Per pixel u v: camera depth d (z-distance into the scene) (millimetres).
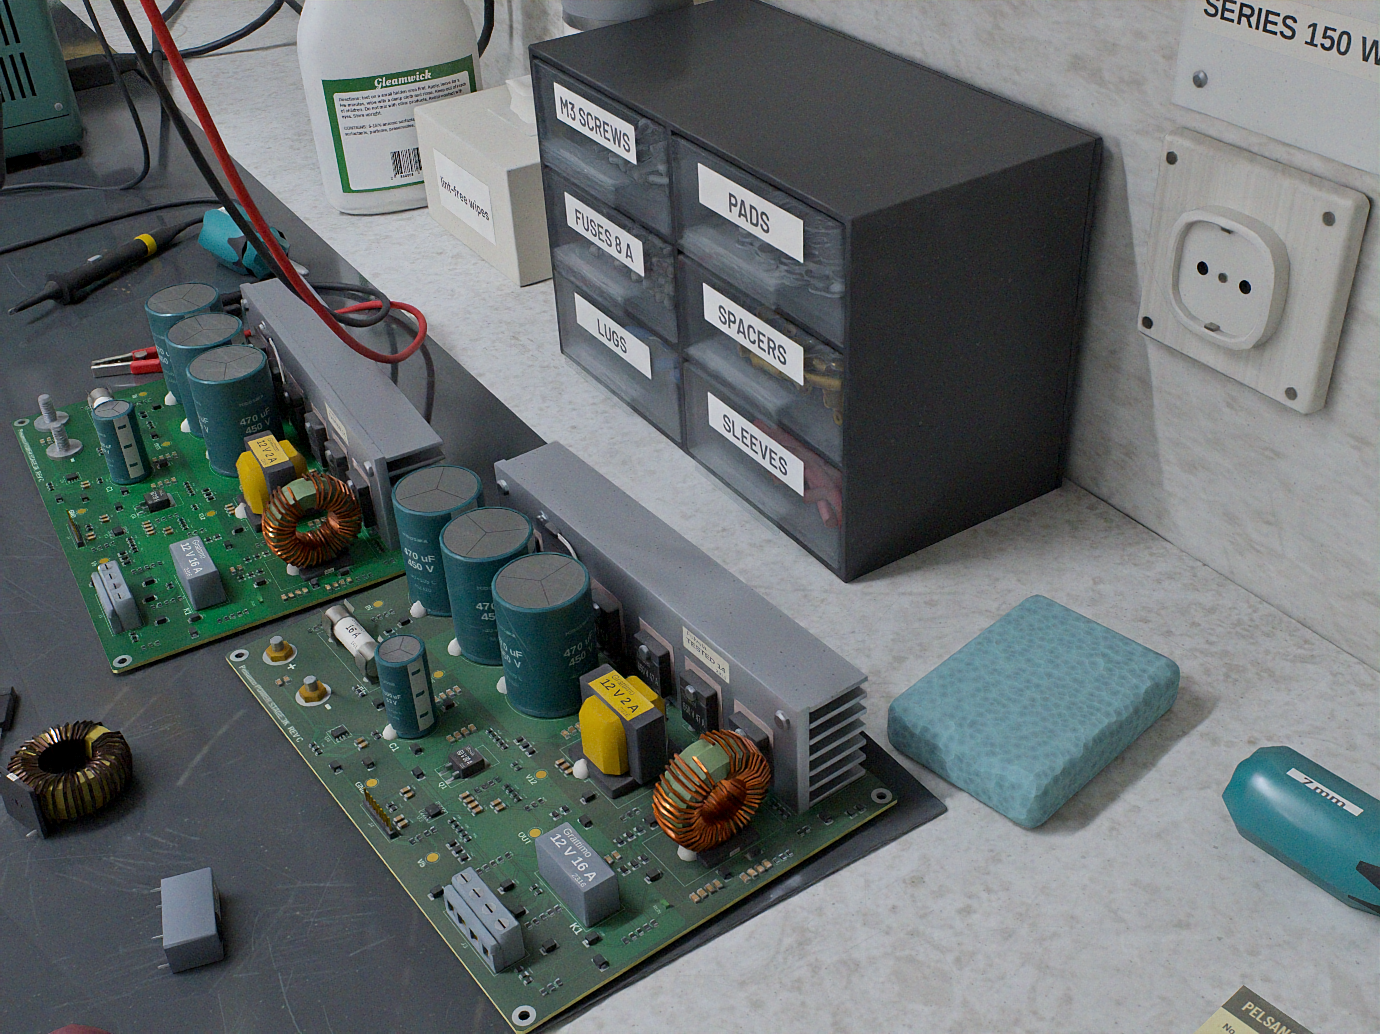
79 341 823
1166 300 567
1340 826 468
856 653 587
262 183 997
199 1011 463
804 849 500
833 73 651
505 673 558
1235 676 567
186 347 698
